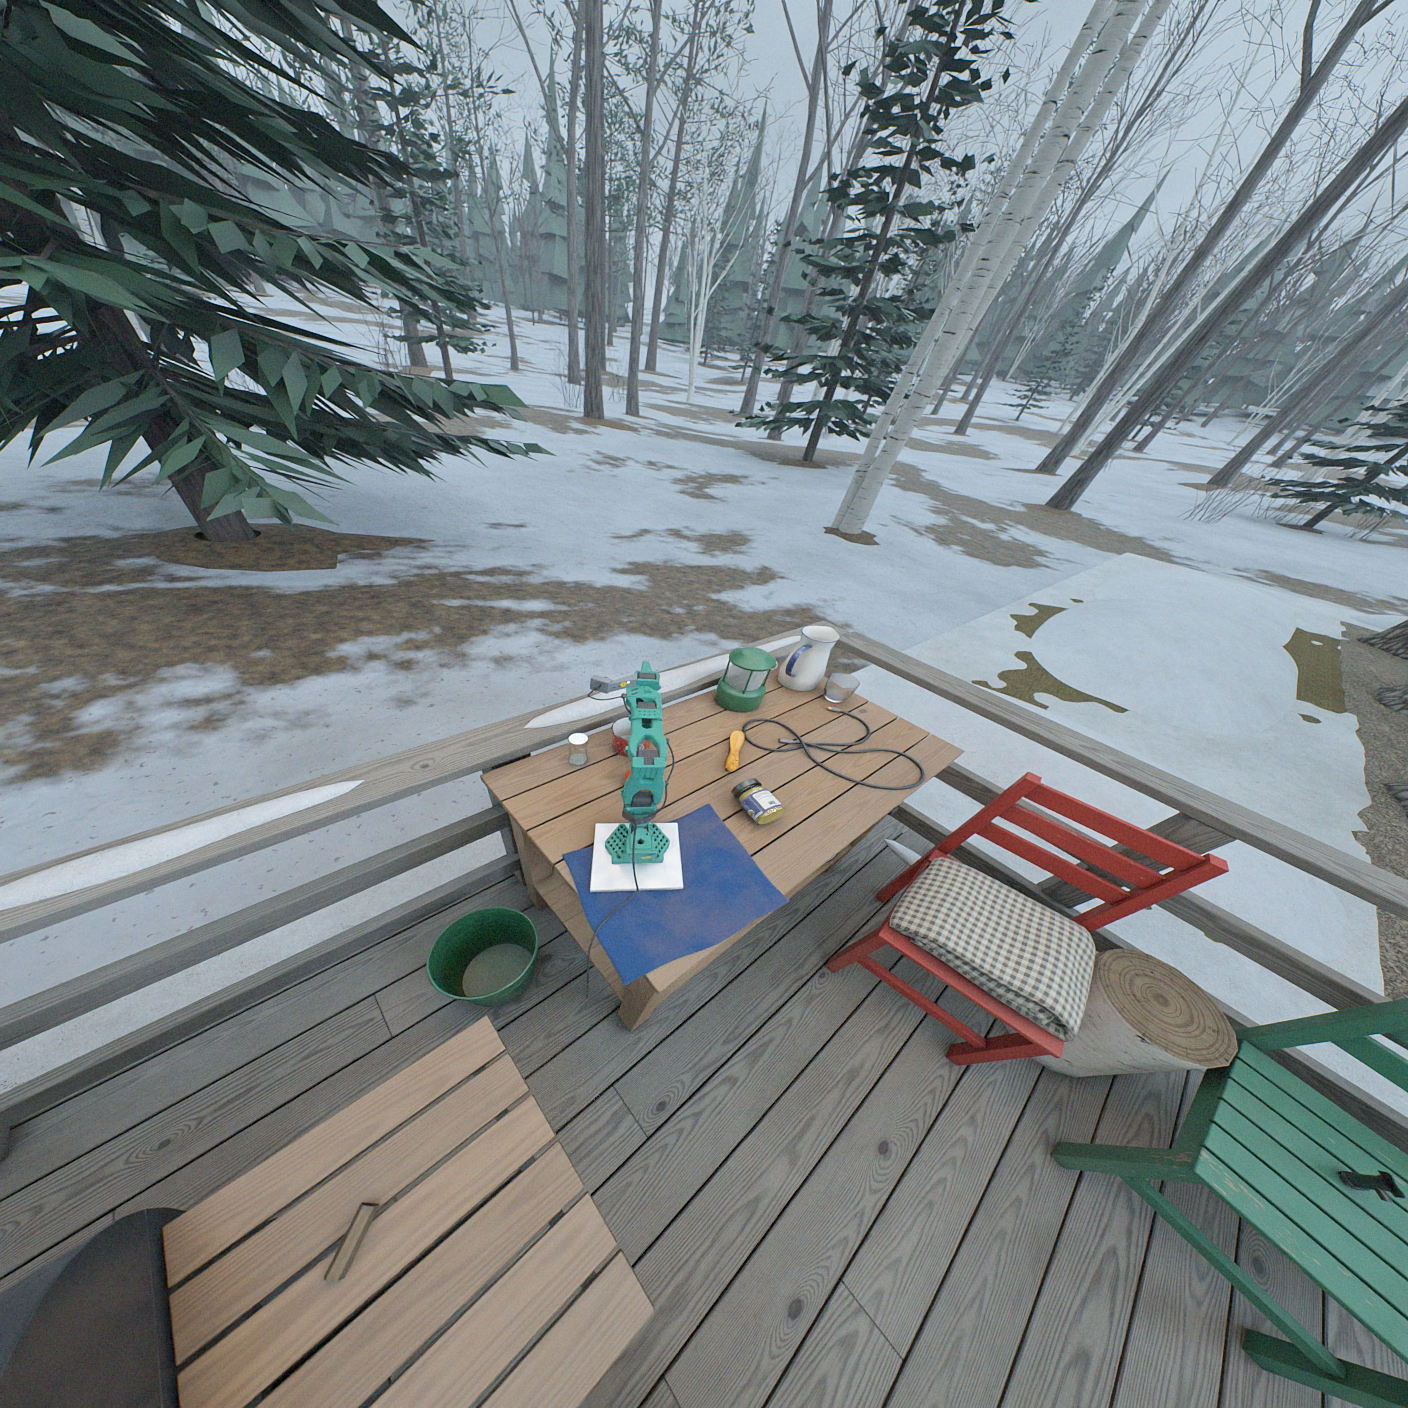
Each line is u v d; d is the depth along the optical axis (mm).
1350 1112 1134
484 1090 620
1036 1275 992
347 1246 493
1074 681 3292
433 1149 569
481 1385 445
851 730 1241
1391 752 3047
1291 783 2618
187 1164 986
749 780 960
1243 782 2569
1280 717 3252
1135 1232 1064
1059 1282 988
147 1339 429
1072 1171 1138
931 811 2091
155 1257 478
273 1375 436
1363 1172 907
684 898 789
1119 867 1162
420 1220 523
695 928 749
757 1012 1339
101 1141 986
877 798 1043
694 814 940
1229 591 5378
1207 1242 943
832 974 1452
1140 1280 1008
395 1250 504
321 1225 511
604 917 744
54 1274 399
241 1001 1026
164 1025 949
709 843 887
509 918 1263
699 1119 1132
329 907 1435
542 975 1349
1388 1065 940
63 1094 891
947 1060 1299
